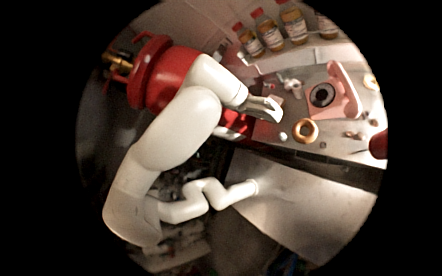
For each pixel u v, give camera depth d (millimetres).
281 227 345
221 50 300
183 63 227
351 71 152
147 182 130
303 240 241
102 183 525
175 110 90
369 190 212
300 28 113
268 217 415
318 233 211
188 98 94
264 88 485
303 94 321
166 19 155
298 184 367
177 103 90
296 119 335
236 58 382
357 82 142
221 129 478
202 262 1579
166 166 114
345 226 140
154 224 140
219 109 125
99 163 573
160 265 637
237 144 1723
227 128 484
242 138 622
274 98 389
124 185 99
